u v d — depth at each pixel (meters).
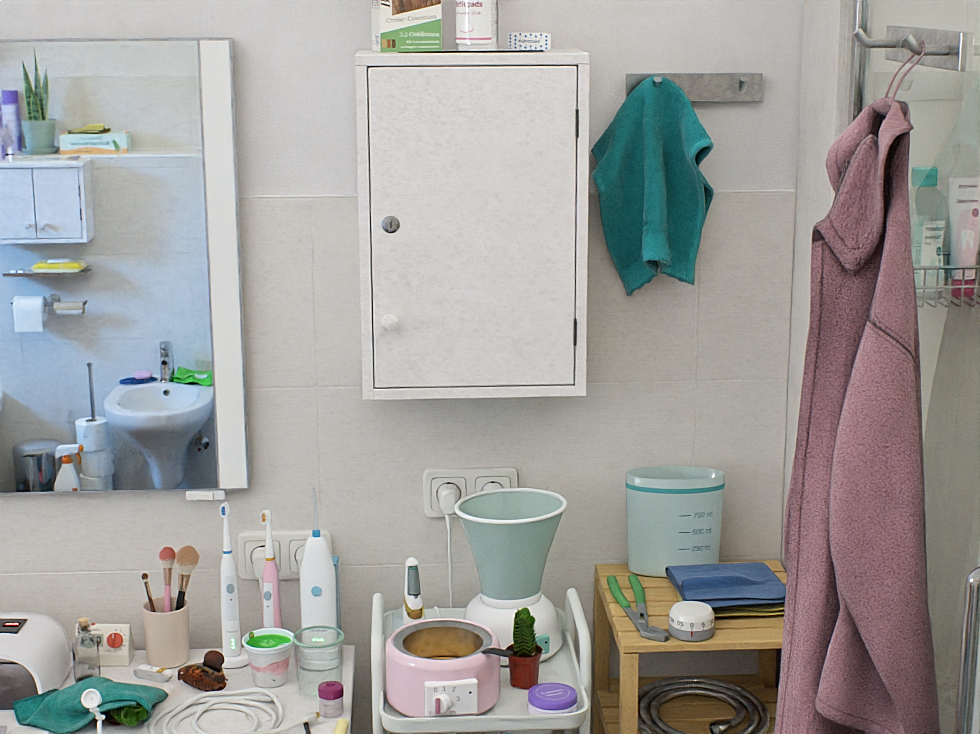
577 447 2.531
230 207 2.381
